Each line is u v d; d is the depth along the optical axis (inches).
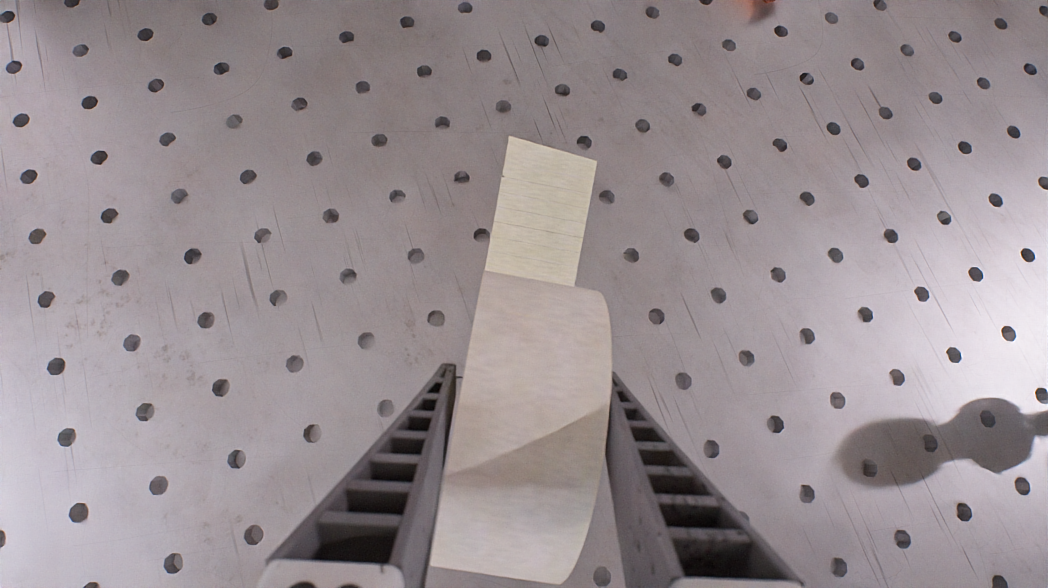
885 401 15.62
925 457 15.28
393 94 17.27
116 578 13.45
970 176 17.65
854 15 19.04
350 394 14.88
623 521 4.62
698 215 16.77
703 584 3.24
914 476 15.13
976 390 15.85
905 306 16.39
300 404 14.74
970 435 15.50
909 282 16.59
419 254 16.48
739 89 18.00
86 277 15.29
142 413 14.74
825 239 16.80
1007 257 16.99
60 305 15.06
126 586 13.42
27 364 14.62
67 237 15.55
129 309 15.13
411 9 18.11
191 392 14.67
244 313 15.28
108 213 15.99
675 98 17.78
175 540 13.74
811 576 14.33
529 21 18.23
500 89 17.52
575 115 17.42
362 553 3.71
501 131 17.14
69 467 14.03
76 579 13.40
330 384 14.92
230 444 14.39
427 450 4.42
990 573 14.58
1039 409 15.81
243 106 16.89
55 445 14.15
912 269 16.71
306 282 15.60
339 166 16.55
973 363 16.05
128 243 15.60
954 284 16.66
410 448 4.65
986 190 17.55
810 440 15.23
